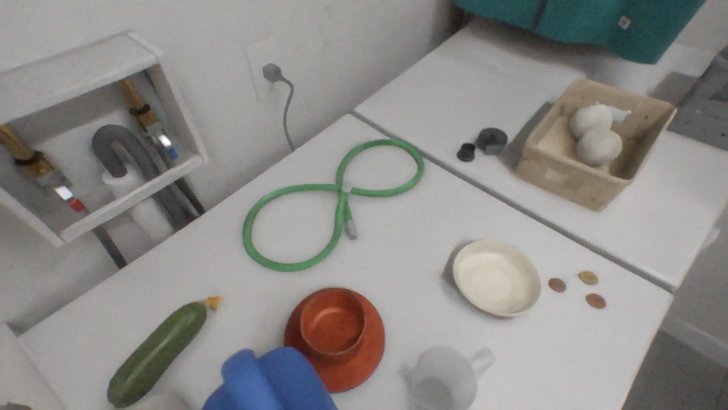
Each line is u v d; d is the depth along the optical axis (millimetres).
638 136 852
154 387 567
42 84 500
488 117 917
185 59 661
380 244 705
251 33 728
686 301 1511
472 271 661
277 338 603
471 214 747
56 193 584
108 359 591
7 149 553
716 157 833
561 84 986
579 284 662
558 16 928
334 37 896
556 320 625
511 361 586
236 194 775
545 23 954
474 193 778
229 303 637
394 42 1088
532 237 716
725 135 827
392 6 1000
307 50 853
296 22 793
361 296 631
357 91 1075
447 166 835
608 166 815
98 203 686
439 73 1023
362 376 560
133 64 532
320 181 797
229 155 841
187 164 675
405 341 600
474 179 807
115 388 526
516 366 583
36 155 550
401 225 730
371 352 579
